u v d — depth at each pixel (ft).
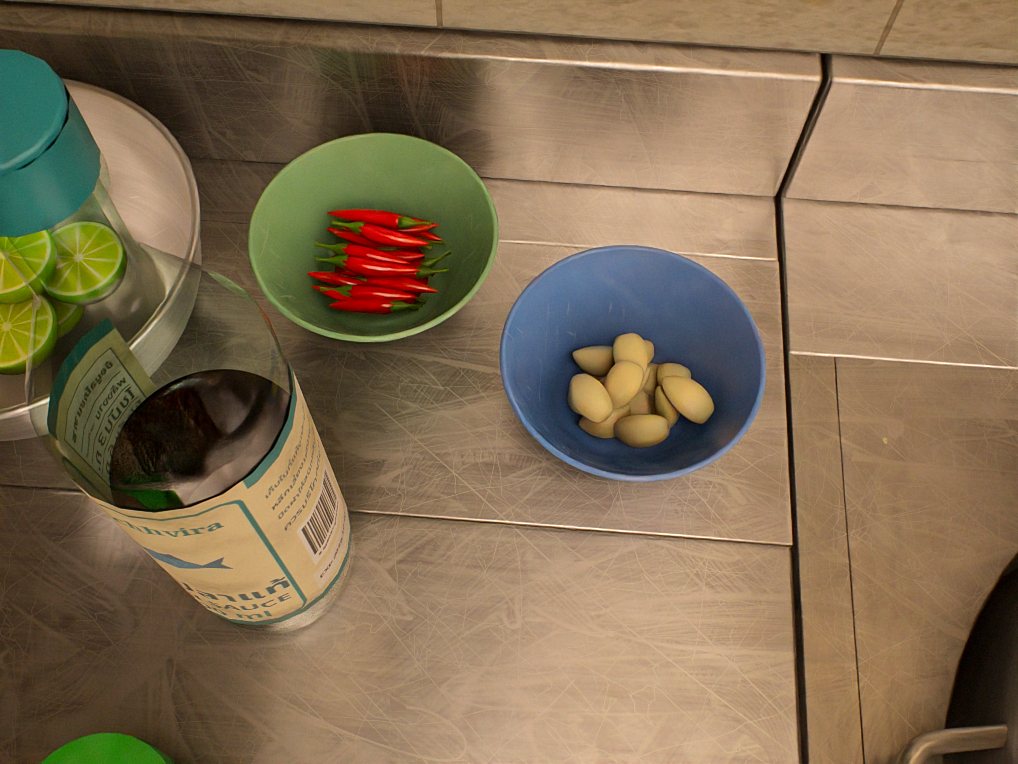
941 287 1.706
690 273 1.517
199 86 1.639
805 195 1.767
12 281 1.465
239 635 1.438
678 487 1.543
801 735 1.413
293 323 1.664
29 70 0.648
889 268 1.721
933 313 1.683
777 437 1.581
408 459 1.559
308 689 1.406
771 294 1.697
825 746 1.379
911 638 1.445
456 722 1.389
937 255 1.734
